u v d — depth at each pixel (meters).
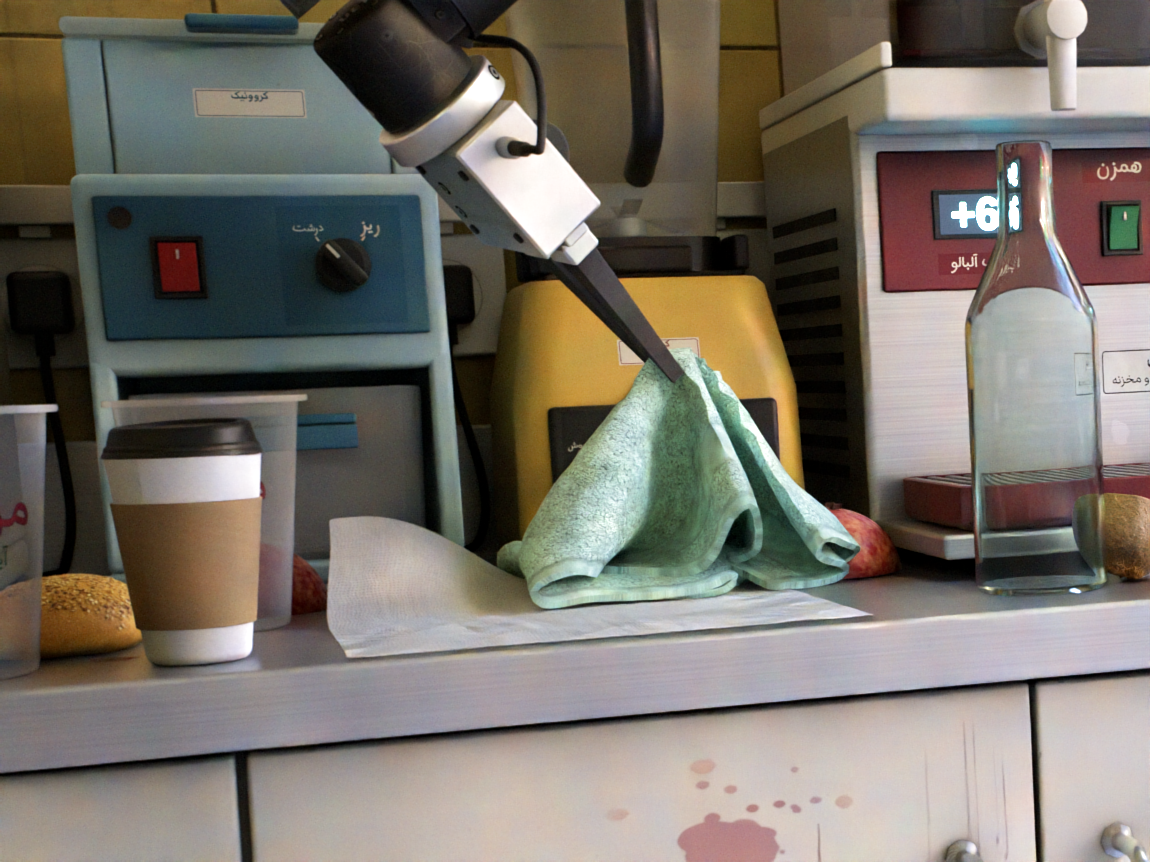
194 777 1.050
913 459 1.448
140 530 1.041
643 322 1.256
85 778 1.037
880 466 1.442
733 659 1.094
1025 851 1.174
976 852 1.164
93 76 1.354
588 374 1.413
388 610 1.210
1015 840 1.172
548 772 1.097
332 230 1.334
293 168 1.390
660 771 1.113
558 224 1.191
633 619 1.151
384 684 1.047
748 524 1.296
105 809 1.040
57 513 1.566
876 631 1.114
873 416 1.438
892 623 1.117
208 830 1.054
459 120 1.164
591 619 1.160
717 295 1.445
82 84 1.353
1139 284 1.484
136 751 1.018
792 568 1.307
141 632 1.064
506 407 1.455
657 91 1.386
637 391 1.274
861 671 1.114
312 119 1.391
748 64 1.690
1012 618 1.135
